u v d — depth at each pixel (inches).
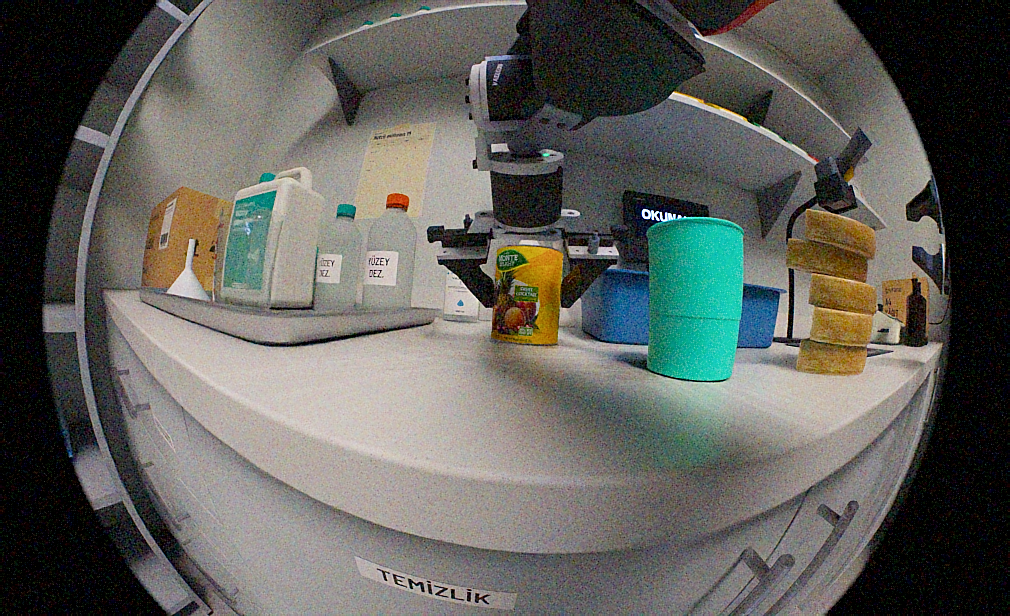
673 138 18.72
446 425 3.15
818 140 15.88
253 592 4.00
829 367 4.02
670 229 5.89
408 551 3.06
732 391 4.34
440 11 16.20
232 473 3.56
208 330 5.64
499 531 2.15
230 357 3.95
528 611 2.83
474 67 5.44
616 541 2.01
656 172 24.25
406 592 3.07
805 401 2.88
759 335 11.18
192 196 13.76
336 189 28.02
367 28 17.01
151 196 13.87
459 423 3.25
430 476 2.23
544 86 3.90
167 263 12.19
